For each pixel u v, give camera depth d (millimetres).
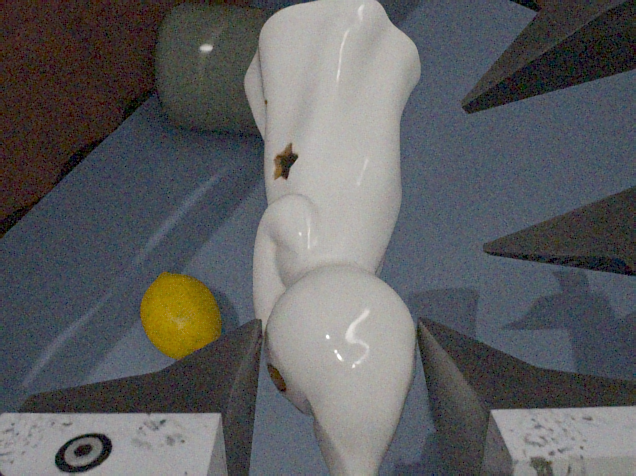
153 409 90
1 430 82
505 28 734
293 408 516
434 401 127
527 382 98
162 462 76
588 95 677
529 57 161
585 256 137
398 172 189
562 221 144
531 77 169
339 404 127
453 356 114
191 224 609
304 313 135
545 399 92
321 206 167
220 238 600
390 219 181
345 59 190
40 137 600
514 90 175
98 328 557
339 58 189
